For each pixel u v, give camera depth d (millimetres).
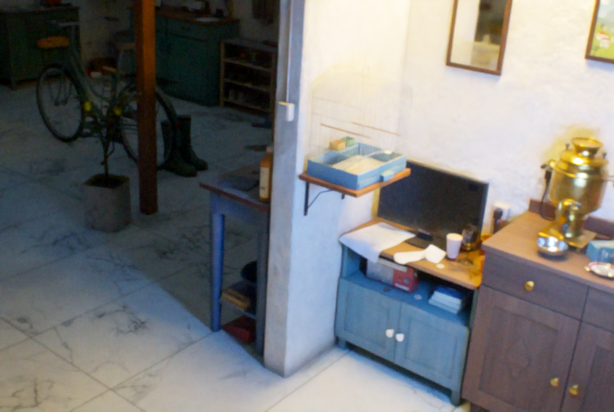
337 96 3087
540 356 2882
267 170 3182
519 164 3220
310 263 3286
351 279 3480
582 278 2669
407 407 3258
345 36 3013
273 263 3245
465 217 3211
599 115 2955
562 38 2964
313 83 2931
